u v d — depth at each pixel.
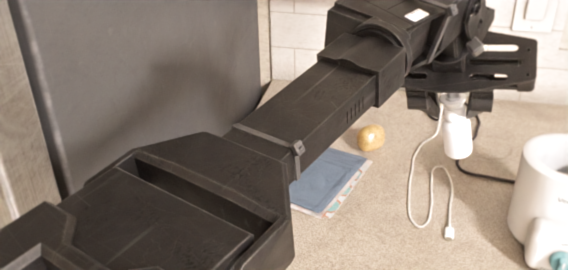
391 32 0.383
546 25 1.107
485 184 0.972
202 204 0.296
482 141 1.081
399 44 0.384
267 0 1.222
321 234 0.878
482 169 1.008
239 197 0.277
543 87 1.175
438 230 0.881
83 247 0.254
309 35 1.233
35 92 0.541
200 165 0.297
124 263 0.246
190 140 0.315
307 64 1.268
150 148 0.314
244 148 0.305
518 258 0.829
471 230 0.879
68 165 0.586
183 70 0.843
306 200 0.930
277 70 1.293
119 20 0.651
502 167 1.012
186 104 0.868
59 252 0.247
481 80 0.539
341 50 0.383
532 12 1.094
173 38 0.797
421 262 0.826
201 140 0.313
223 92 1.027
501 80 0.550
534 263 0.789
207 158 0.301
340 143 1.084
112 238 0.258
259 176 0.287
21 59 0.500
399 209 0.923
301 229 0.888
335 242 0.863
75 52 0.576
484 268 0.814
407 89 0.582
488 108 0.574
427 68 0.559
